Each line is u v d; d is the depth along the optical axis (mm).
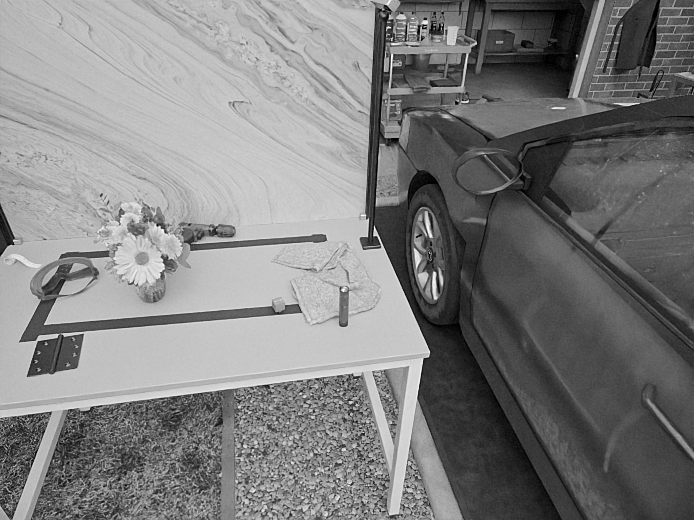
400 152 2598
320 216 1679
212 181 1534
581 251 1203
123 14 1237
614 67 4779
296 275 1423
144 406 1974
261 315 1275
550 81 6292
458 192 1860
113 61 1292
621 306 1071
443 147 1980
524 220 1424
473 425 1936
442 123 2128
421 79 4357
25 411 1061
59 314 1257
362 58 1409
